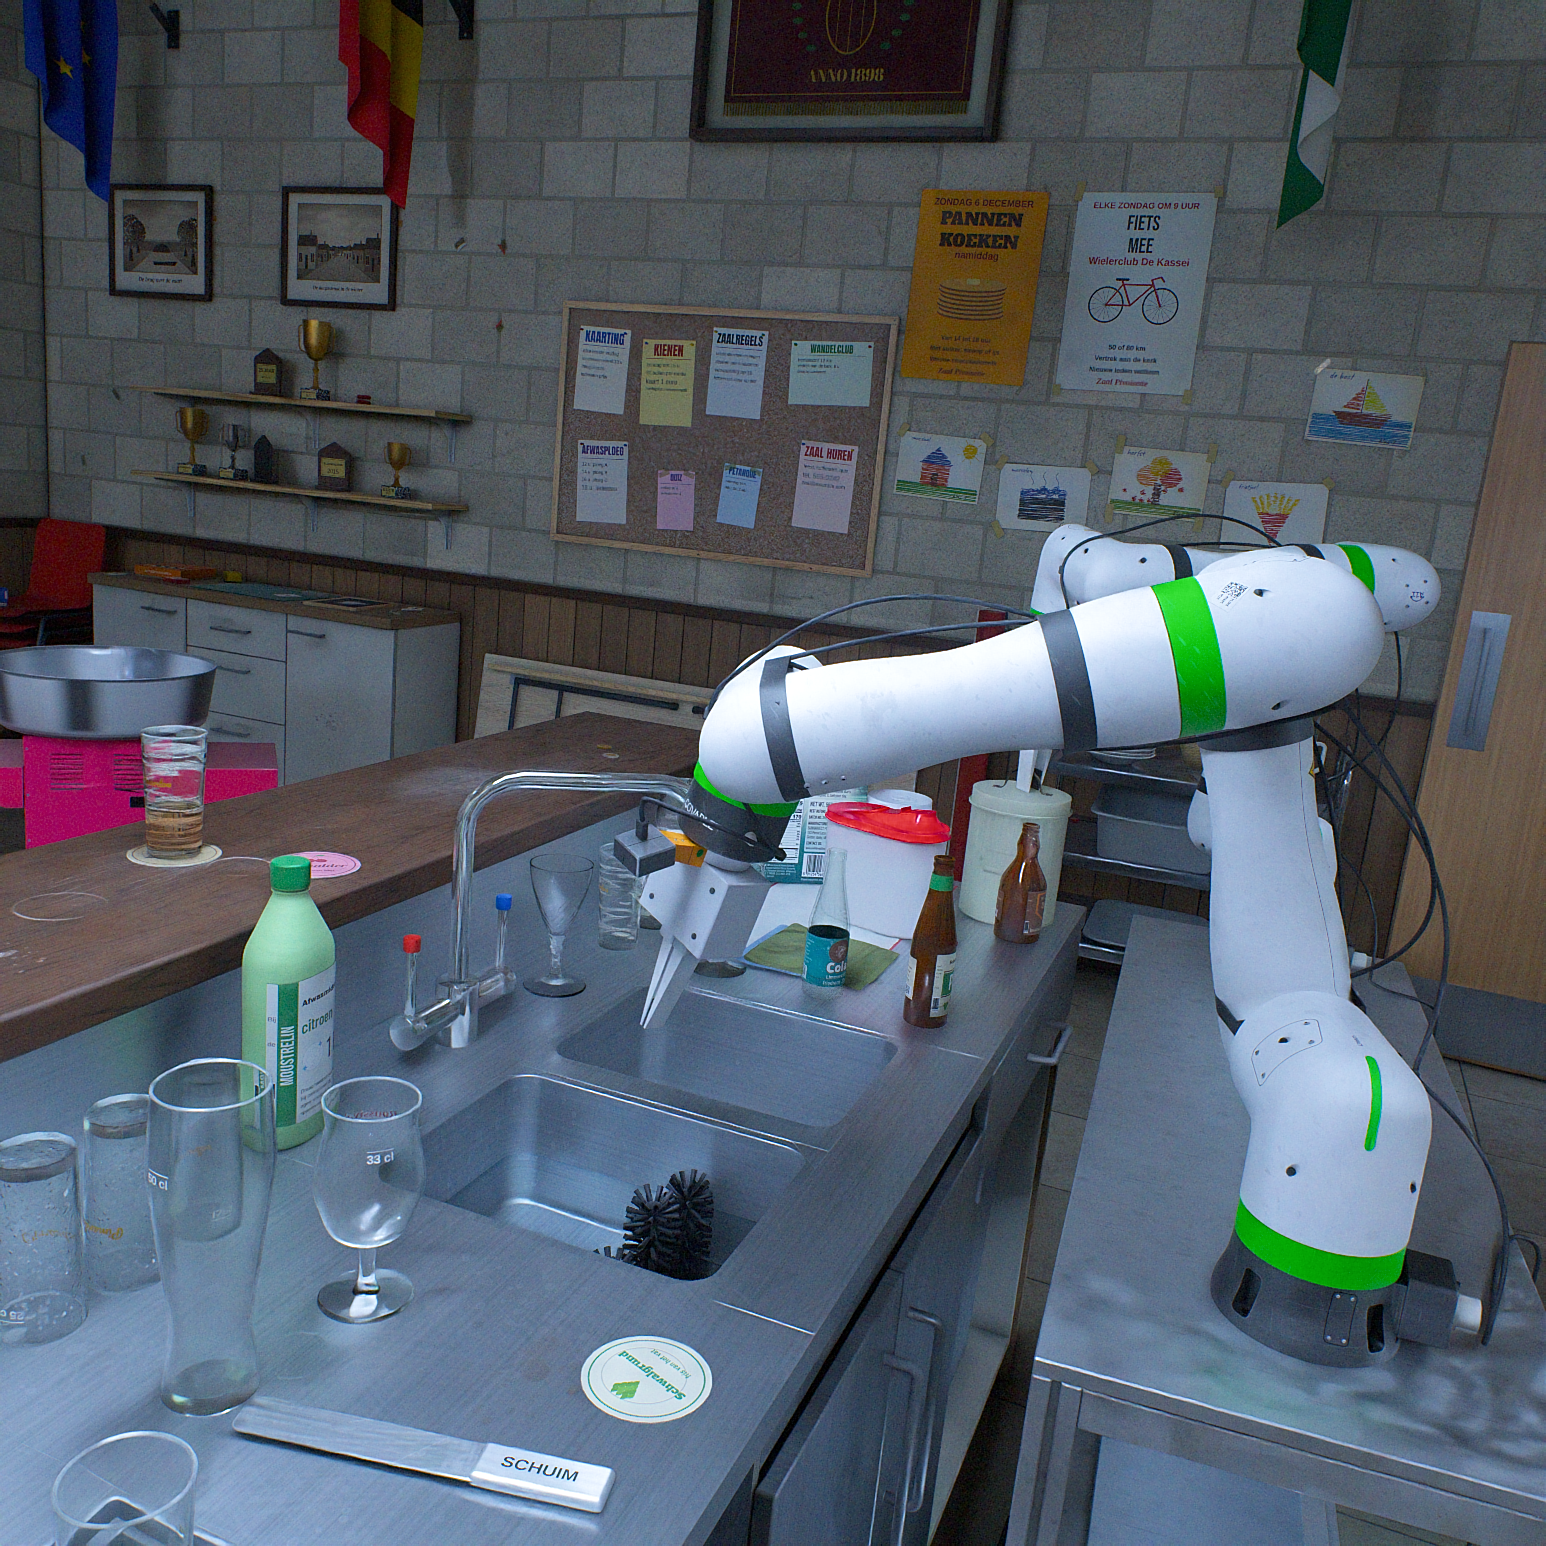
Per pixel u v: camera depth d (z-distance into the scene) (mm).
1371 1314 1118
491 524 5247
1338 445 4076
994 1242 2358
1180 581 1052
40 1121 1106
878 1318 1247
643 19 4673
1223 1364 1089
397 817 1697
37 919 1247
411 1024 1400
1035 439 4410
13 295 5777
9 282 5750
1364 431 4040
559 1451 894
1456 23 3784
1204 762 1263
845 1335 1739
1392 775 1070
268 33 5253
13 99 5630
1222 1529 1764
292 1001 1203
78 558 5861
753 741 1075
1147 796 4367
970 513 4532
